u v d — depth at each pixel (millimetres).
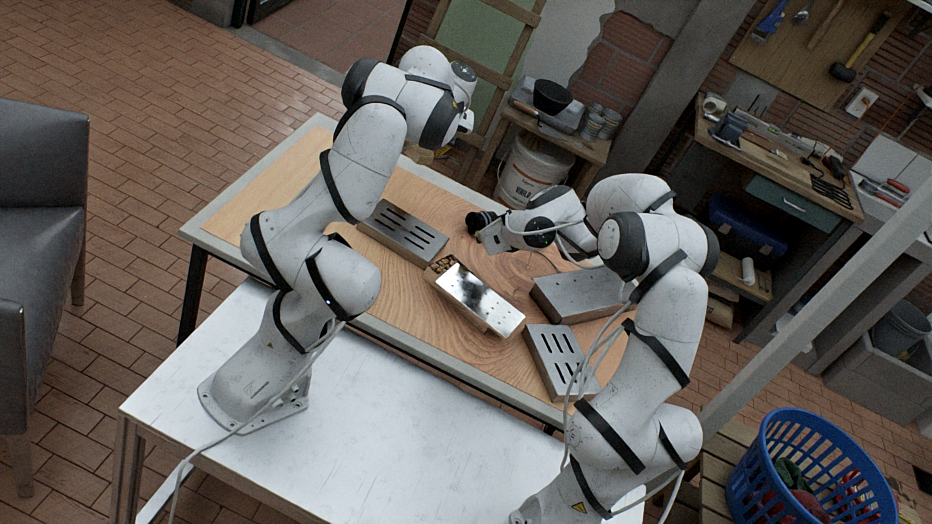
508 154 3690
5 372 1384
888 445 3248
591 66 3324
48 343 1626
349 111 1150
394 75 1199
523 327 1723
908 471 3159
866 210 2962
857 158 3223
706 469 2030
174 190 2719
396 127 1133
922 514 2972
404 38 3518
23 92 2804
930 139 3086
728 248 3362
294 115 3410
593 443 1101
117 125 2872
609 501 1224
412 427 1436
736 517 1907
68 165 1779
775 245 3282
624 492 1212
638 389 1111
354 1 4669
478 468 1423
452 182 2084
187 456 1250
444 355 1558
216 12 3723
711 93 3216
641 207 1203
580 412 1140
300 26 4120
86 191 1899
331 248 1160
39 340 1583
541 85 3282
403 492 1319
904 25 2874
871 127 3134
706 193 3525
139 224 2524
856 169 3241
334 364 1480
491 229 1589
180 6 3767
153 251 2456
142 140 2862
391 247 1744
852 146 3199
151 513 1677
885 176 3221
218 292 2432
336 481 1285
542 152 3289
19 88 2813
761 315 3262
